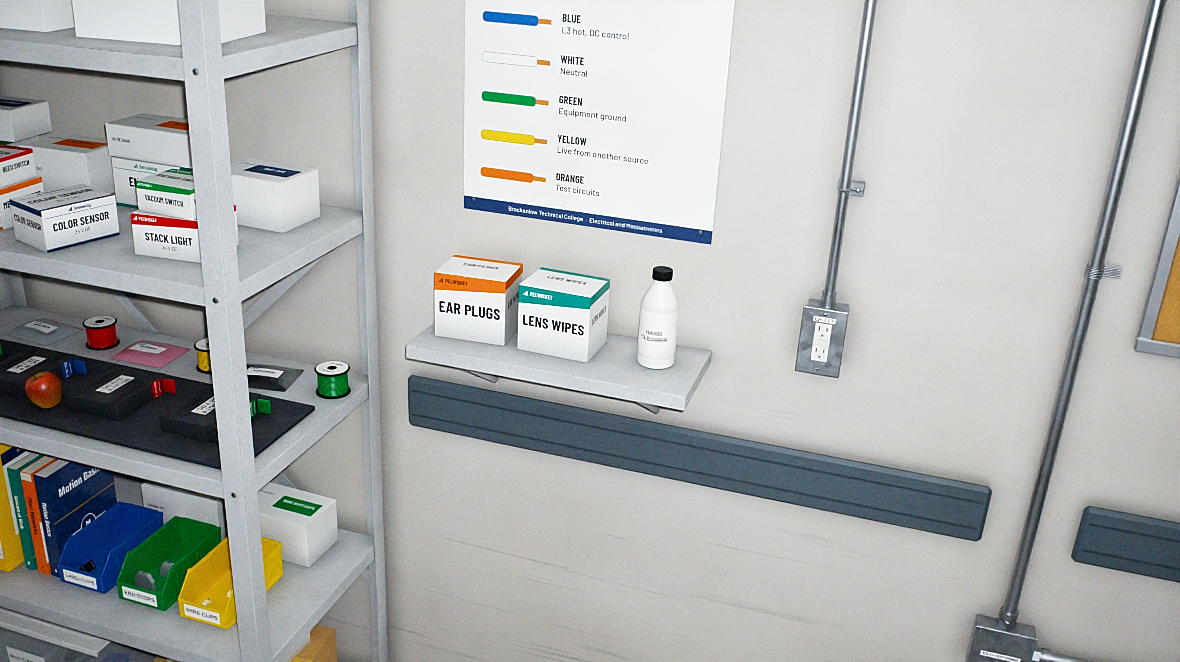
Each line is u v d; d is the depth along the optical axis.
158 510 2.266
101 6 1.592
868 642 2.051
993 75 1.623
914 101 1.672
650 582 2.155
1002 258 1.717
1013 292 1.731
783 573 2.053
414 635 2.405
